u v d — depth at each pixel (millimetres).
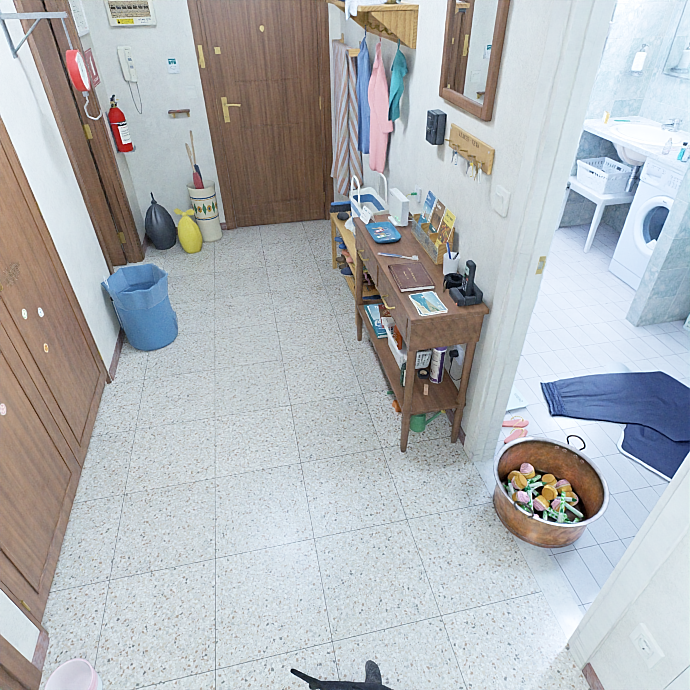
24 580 1618
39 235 2110
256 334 3128
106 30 3379
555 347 2979
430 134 2109
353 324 3202
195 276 3738
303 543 1979
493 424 2137
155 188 4076
